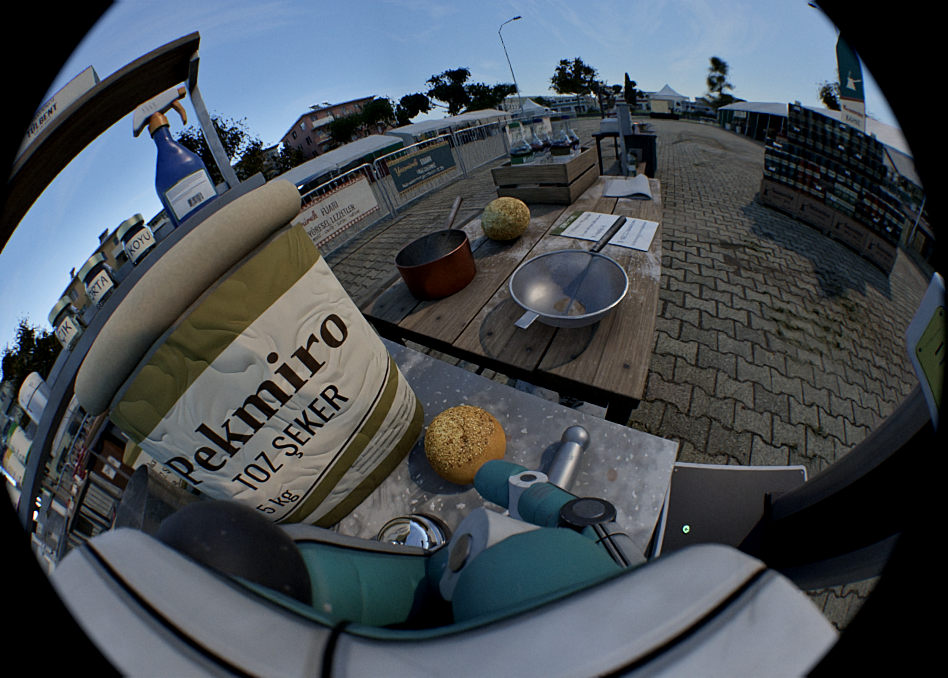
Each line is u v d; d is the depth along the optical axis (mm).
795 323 784
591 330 321
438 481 221
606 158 4239
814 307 747
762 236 1369
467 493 206
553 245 503
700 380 898
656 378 998
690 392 885
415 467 237
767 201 1617
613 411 283
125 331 59
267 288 120
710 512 405
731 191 2139
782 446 511
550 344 327
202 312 94
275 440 140
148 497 93
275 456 141
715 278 1266
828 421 396
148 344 72
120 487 798
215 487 114
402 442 234
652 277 355
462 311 428
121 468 861
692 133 7237
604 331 313
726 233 1551
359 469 201
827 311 665
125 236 153
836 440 318
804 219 1215
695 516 421
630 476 172
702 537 372
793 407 566
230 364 111
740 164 3047
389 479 233
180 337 87
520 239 560
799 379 613
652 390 968
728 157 3536
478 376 298
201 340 96
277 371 133
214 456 110
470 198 3858
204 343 98
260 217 106
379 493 224
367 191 3727
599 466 188
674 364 1009
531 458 213
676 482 510
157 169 146
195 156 187
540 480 93
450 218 552
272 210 113
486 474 107
